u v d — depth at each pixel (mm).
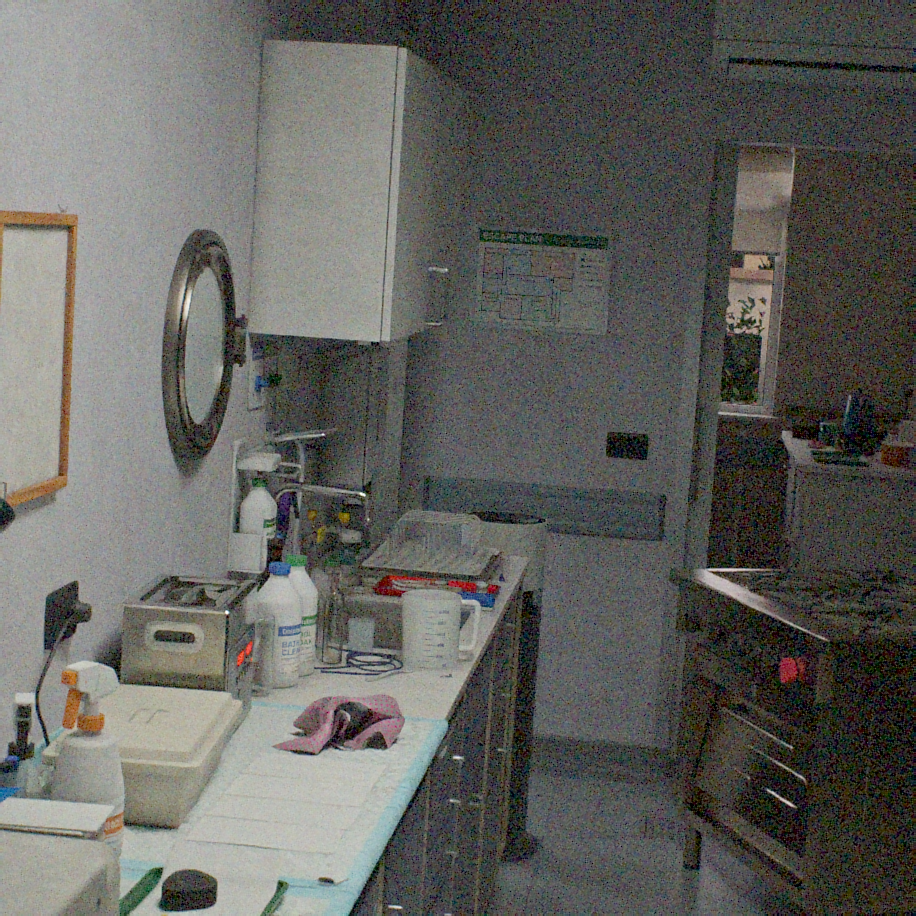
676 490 6131
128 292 3061
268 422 4172
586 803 5907
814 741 4773
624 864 5349
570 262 6092
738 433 9267
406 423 6222
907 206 9046
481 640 3980
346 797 2814
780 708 4797
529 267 6111
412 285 4130
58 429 2744
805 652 4576
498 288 6131
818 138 5954
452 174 4651
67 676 2412
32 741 2763
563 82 6035
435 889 3429
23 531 2655
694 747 5289
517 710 5290
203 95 3423
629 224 6058
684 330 6073
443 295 4363
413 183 4029
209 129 3483
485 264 6128
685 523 6139
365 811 2757
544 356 6140
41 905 1225
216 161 3551
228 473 3840
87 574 2962
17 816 2272
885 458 7916
